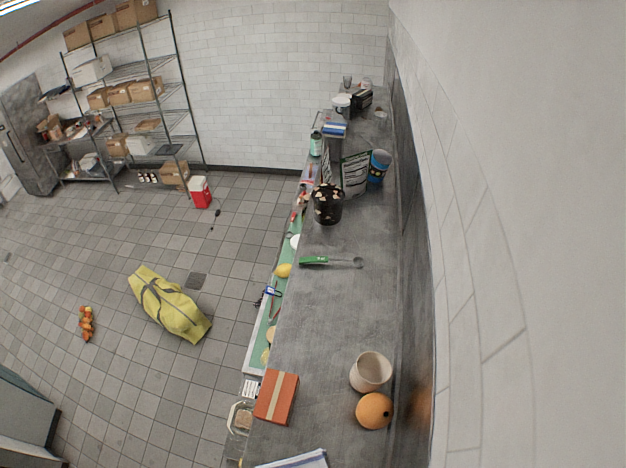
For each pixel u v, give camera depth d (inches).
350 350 29.56
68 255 113.03
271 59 99.08
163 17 86.98
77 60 100.79
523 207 9.78
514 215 10.52
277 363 28.87
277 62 99.75
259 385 47.08
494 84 12.05
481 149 14.34
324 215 39.39
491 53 11.84
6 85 108.61
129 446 64.01
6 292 97.59
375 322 31.50
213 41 95.13
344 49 91.87
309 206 43.48
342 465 21.86
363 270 36.01
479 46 13.30
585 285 5.66
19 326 86.53
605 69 4.17
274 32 90.51
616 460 2.55
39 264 109.56
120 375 79.26
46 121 122.40
